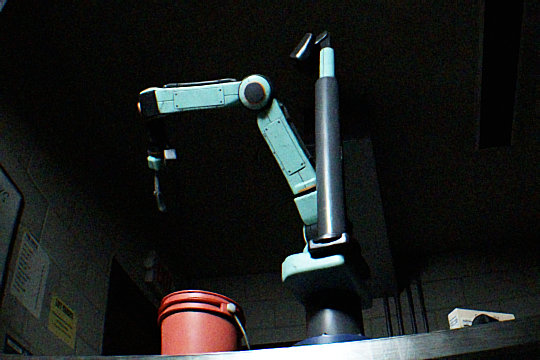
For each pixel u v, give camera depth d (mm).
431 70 2822
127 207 2807
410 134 3093
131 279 2674
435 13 2600
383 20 2560
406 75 2808
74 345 1955
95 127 2546
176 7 2245
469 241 3933
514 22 2641
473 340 847
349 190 2868
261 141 2885
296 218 3376
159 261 3018
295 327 3476
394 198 3437
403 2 2520
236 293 3579
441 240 3853
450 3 2581
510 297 3769
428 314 3639
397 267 3849
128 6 2171
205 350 949
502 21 2622
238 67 2539
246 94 1064
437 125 3091
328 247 951
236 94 1075
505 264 3931
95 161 2500
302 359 797
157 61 2397
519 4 2578
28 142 1897
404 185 3373
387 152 3149
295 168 1092
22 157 1838
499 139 3163
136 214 2913
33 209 1865
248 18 2379
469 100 3017
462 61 2827
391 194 3405
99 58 2295
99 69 2333
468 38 2739
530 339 854
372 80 2781
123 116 2551
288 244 3542
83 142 2395
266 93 1076
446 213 3651
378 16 2540
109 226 2547
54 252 1971
